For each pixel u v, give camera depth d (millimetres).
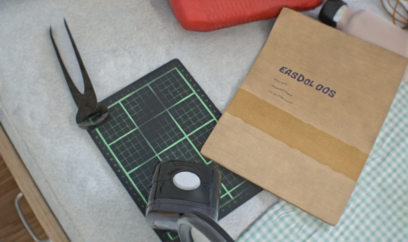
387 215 746
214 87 812
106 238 713
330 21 831
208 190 652
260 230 727
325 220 731
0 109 796
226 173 756
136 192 737
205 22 803
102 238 713
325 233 731
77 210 729
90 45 827
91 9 854
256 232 726
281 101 803
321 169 761
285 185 750
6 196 1293
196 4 799
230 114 788
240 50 840
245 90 807
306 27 829
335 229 734
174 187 643
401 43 769
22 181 872
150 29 845
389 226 739
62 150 758
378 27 787
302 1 829
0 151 890
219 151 764
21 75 801
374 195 757
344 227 735
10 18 840
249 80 815
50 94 791
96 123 758
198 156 763
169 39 840
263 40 850
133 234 717
